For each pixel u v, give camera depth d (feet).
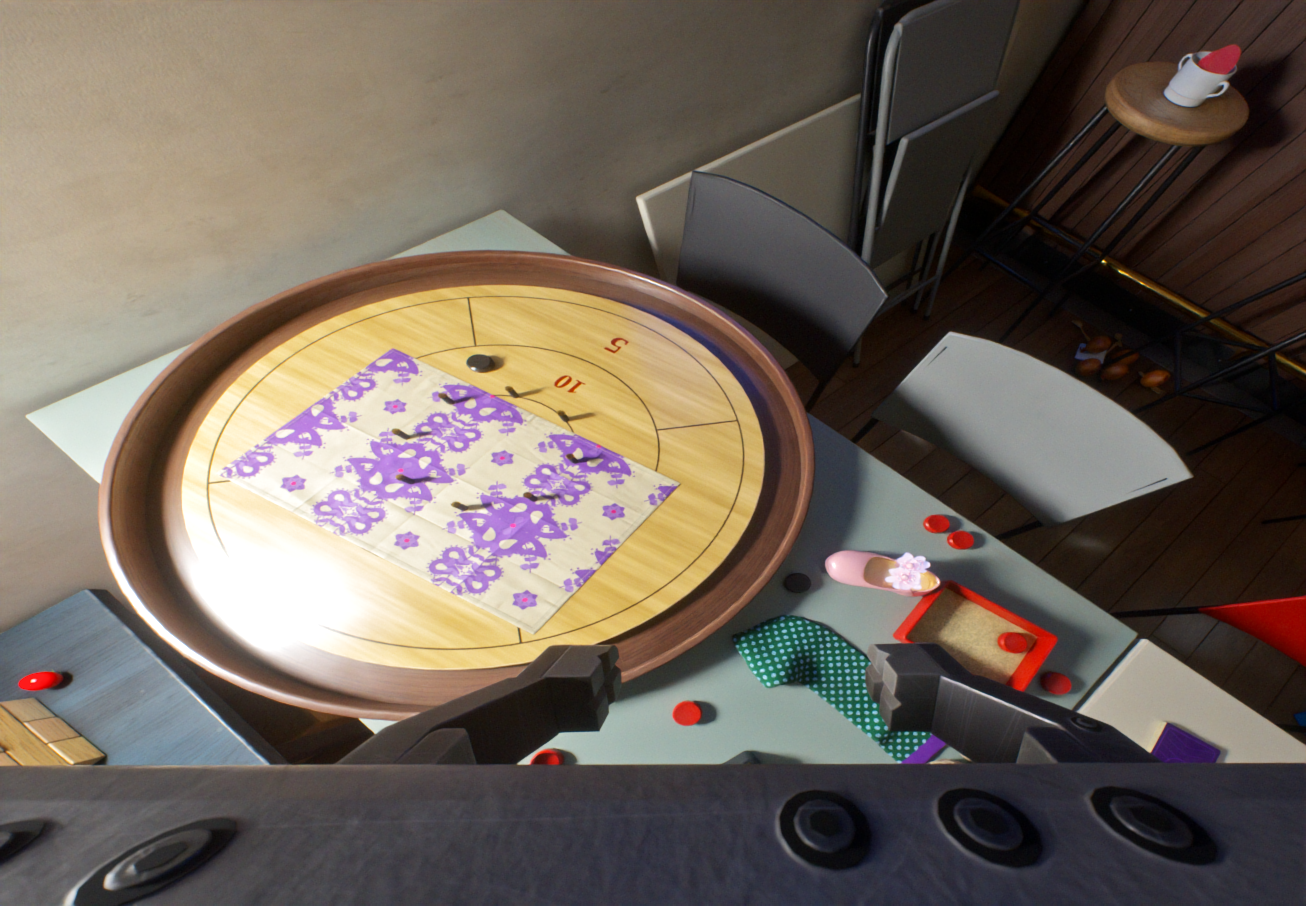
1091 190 4.545
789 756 1.433
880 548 1.675
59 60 1.106
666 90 2.106
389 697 1.370
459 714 0.215
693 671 1.490
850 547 1.667
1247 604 2.010
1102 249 4.893
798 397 1.707
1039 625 1.630
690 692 1.470
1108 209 4.584
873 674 0.307
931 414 2.207
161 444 1.557
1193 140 2.991
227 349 1.657
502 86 1.703
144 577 1.376
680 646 1.394
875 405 4.713
